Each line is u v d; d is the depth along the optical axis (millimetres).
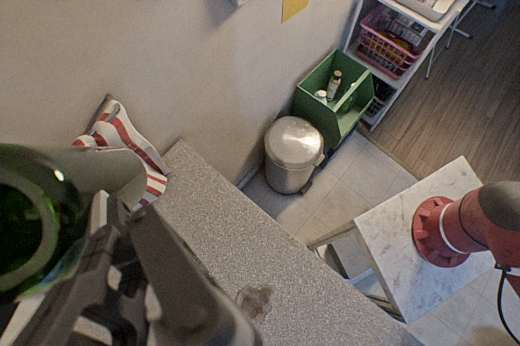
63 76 362
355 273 1222
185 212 672
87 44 361
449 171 719
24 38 297
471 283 1405
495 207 363
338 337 561
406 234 656
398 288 608
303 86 1257
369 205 1596
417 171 1673
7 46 291
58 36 323
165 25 457
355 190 1631
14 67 307
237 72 780
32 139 382
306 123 1245
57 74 353
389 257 637
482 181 1641
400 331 560
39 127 380
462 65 2029
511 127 1801
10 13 278
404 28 1454
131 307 77
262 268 623
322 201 1609
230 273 619
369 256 666
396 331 560
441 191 697
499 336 1306
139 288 85
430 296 597
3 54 293
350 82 1395
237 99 895
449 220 544
